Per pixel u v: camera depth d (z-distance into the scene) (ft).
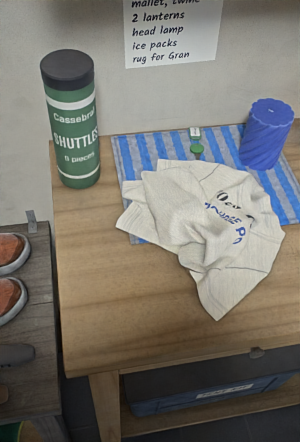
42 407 2.406
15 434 3.429
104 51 2.225
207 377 2.991
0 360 2.444
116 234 2.204
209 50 2.328
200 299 1.971
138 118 2.605
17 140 2.568
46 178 2.855
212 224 2.173
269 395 3.596
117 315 1.940
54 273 3.765
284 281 2.086
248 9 2.190
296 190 2.421
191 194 2.253
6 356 2.451
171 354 1.855
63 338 1.865
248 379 3.003
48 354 2.584
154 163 2.496
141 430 3.391
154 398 2.900
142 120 2.623
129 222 2.206
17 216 3.096
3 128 2.483
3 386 2.379
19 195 2.933
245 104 2.673
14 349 2.473
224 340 1.893
